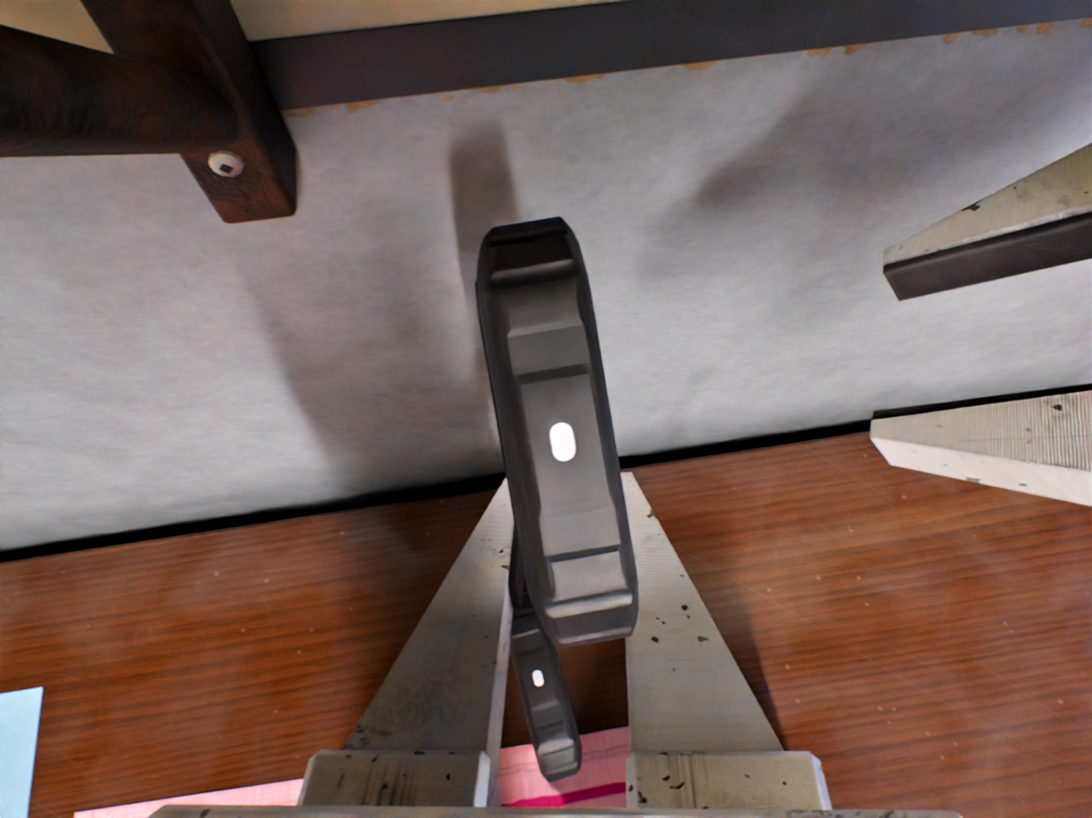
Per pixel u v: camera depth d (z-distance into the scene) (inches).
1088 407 3.58
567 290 3.65
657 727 4.72
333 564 15.17
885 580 15.04
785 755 4.44
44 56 3.12
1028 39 7.26
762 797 4.25
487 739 4.74
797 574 15.09
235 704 14.06
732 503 15.72
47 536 15.63
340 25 5.98
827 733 13.85
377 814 3.58
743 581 15.03
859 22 6.74
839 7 6.56
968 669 14.32
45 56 3.13
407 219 8.23
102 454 12.45
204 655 14.43
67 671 14.31
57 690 14.16
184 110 4.54
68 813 13.30
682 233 9.30
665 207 8.77
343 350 10.60
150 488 14.13
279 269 8.68
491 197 8.12
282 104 6.56
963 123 8.24
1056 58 7.56
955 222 4.68
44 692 14.15
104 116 3.58
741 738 4.61
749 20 6.53
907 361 14.35
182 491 14.53
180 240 7.96
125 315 9.02
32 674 14.28
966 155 8.78
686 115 7.46
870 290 11.47
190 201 7.46
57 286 8.33
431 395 12.39
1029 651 14.46
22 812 13.29
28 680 14.24
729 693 4.87
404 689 5.08
